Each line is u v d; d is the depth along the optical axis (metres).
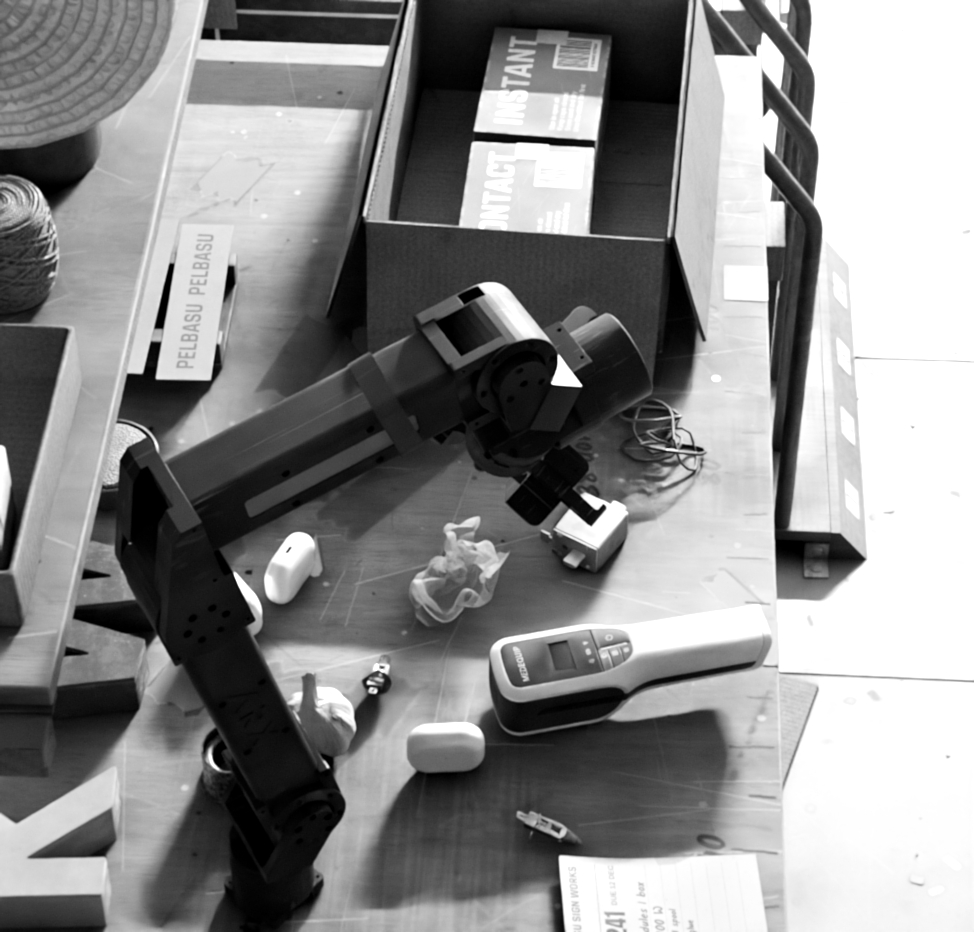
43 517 1.713
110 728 2.071
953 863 2.954
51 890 1.914
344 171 2.557
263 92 2.646
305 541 2.151
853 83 3.965
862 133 3.880
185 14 2.128
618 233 2.486
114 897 1.958
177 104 2.046
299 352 2.376
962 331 3.576
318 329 2.397
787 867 2.952
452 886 1.963
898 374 3.517
